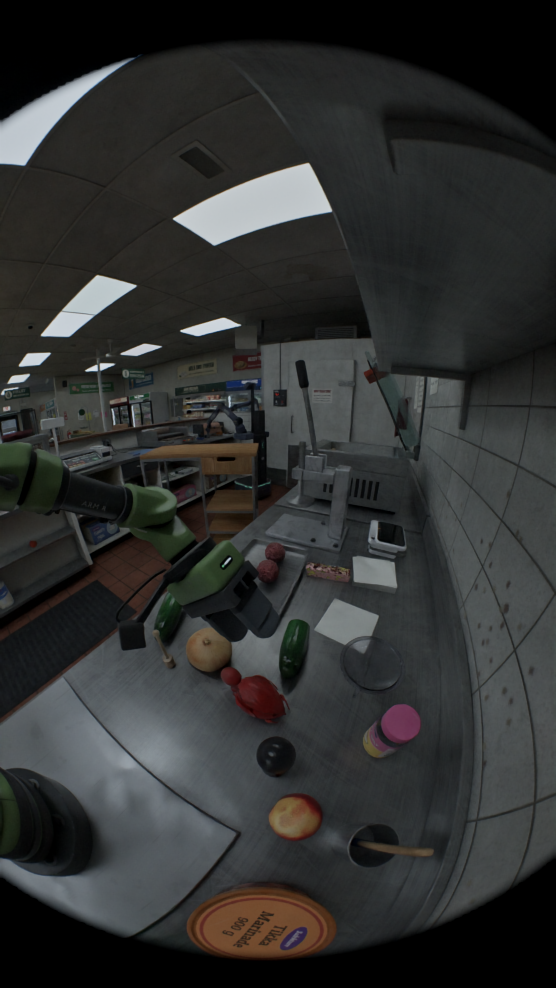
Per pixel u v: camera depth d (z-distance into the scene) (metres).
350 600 0.561
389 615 0.503
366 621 0.494
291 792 0.196
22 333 2.336
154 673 0.373
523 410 0.256
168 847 0.099
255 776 0.220
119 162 0.442
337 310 3.255
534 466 0.229
